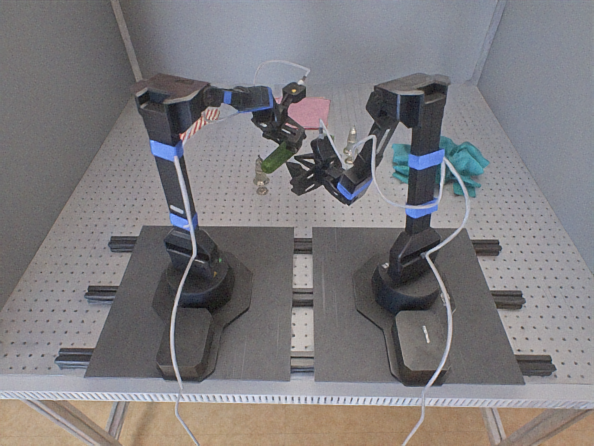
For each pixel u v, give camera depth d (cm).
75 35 111.5
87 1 117.6
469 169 111.4
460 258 89.2
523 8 119.4
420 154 59.5
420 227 68.5
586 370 74.9
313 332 80.8
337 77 151.7
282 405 153.5
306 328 81.4
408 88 55.0
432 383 69.0
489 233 99.2
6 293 86.3
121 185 113.0
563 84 100.7
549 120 106.3
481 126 132.4
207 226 96.6
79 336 80.6
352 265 88.0
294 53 145.2
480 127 132.0
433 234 70.5
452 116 136.8
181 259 74.3
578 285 88.2
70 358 74.2
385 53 144.6
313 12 134.7
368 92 148.9
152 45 144.1
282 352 74.1
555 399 71.6
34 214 95.1
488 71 141.6
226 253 89.6
